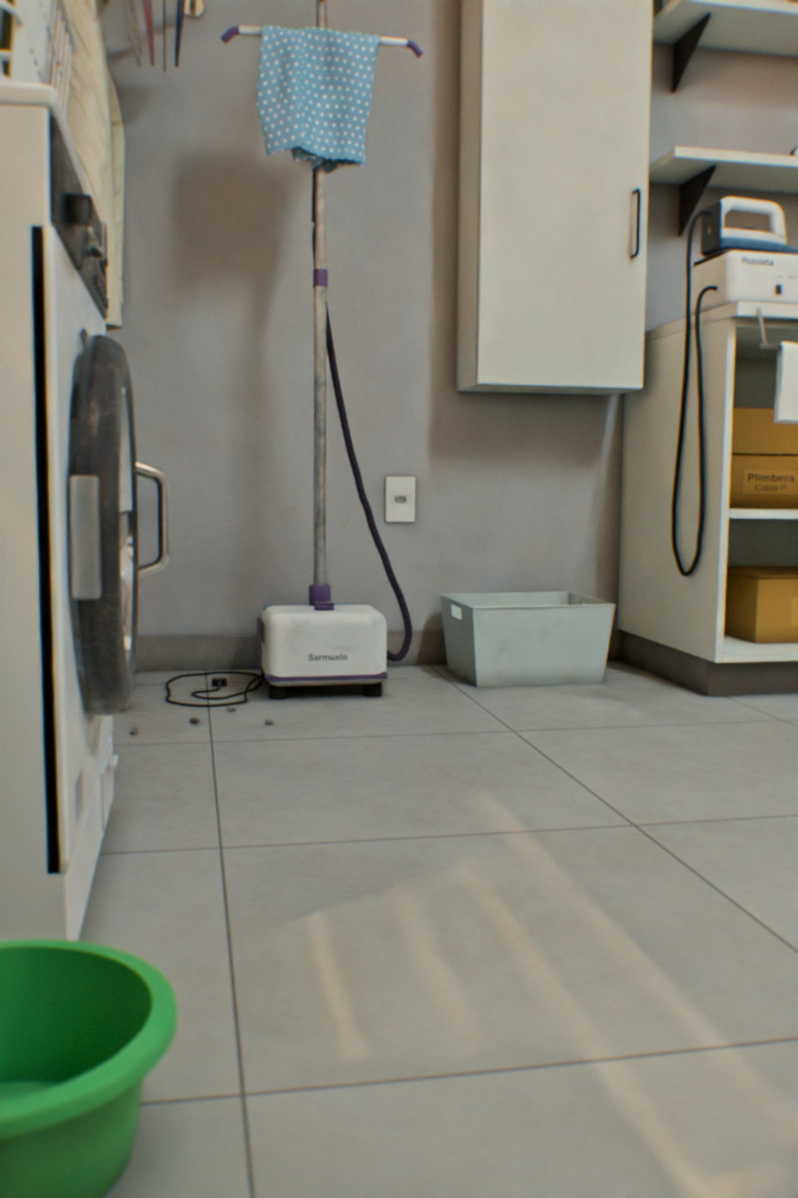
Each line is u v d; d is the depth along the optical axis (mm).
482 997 1030
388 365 2811
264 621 2454
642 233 2672
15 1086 861
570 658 2639
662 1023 980
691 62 2871
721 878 1345
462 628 2667
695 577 2534
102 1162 716
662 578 2713
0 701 980
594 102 2613
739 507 2596
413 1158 780
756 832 1524
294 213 2724
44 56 1220
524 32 2563
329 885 1316
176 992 1034
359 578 2859
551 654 2625
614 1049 934
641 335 2700
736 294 2419
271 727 2158
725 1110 841
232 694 2457
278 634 2392
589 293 2663
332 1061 913
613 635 2997
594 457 2943
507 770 1850
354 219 2753
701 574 2504
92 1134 699
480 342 2626
